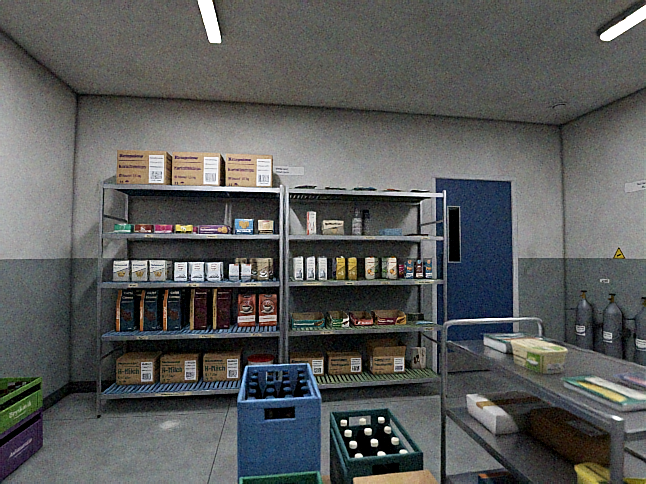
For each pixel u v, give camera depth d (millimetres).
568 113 3454
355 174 3404
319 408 1238
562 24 2099
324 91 3042
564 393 971
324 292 3320
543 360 1131
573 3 1913
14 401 1902
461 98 3160
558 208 3738
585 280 3469
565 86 2893
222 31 2203
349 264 2928
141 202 3097
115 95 3083
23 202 2384
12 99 2254
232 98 3174
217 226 2787
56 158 2759
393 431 1593
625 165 3057
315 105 3332
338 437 1413
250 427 1200
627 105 3030
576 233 3581
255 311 2958
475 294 3572
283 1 1938
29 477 1799
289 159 3312
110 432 2304
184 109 3180
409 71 2697
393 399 2884
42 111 2569
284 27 2168
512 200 3662
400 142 3486
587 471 998
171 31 2195
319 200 3299
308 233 2929
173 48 2382
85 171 3034
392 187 3457
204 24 2131
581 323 3341
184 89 2990
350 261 2930
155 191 2851
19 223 2347
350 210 3385
